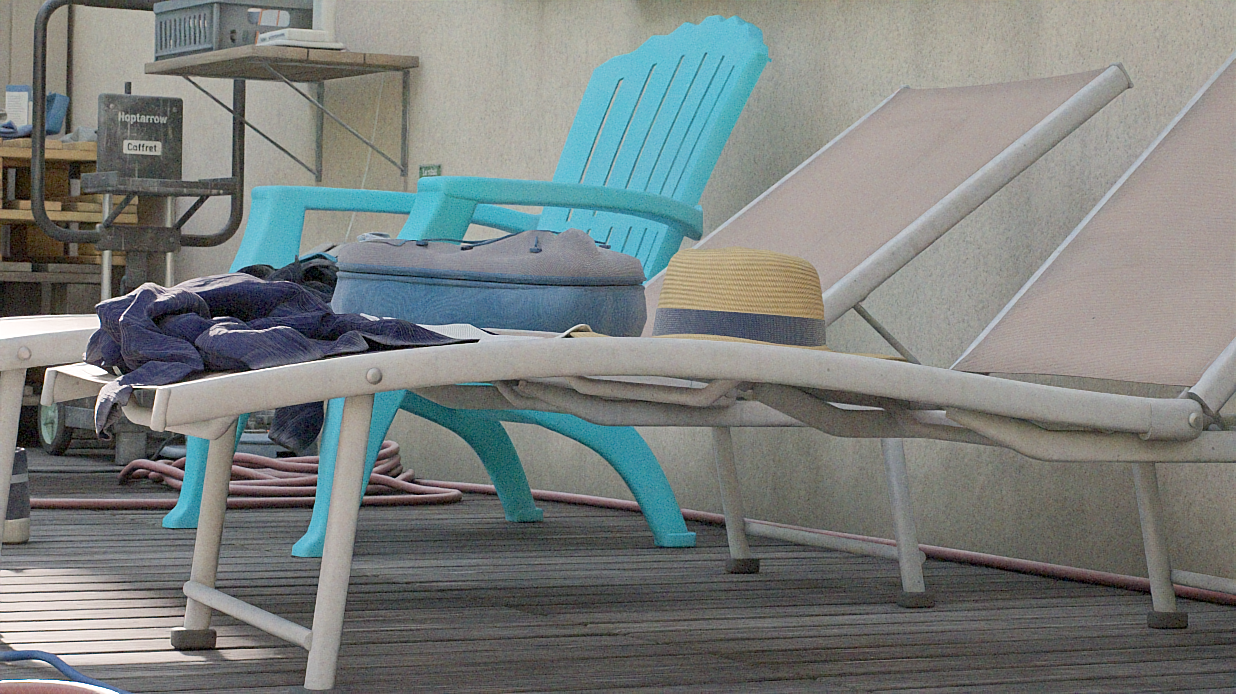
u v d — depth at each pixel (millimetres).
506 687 2863
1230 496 3907
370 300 3689
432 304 3638
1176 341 3116
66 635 3201
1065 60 4236
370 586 3828
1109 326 3265
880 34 4660
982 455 4401
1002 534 4354
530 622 3442
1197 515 3965
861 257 3688
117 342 2955
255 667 2966
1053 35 4262
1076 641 3391
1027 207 4311
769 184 4949
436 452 6097
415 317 3652
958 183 3735
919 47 4563
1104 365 3188
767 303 2976
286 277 4408
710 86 4726
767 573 4145
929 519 4521
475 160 5953
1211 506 3940
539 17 5711
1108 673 3094
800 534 3994
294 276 4428
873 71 4676
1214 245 3236
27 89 7435
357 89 6486
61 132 8222
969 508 4429
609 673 2990
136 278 6724
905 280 4588
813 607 3693
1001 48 4374
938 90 4172
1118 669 3134
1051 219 4260
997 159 3721
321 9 6140
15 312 7361
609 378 3490
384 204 4872
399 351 2664
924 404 3443
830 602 3758
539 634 3318
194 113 7387
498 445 4937
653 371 2751
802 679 3011
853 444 4711
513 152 5802
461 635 3293
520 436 5757
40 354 3196
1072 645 3354
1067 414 2913
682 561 4333
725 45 4758
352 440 2669
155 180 6487
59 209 6873
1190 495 3979
